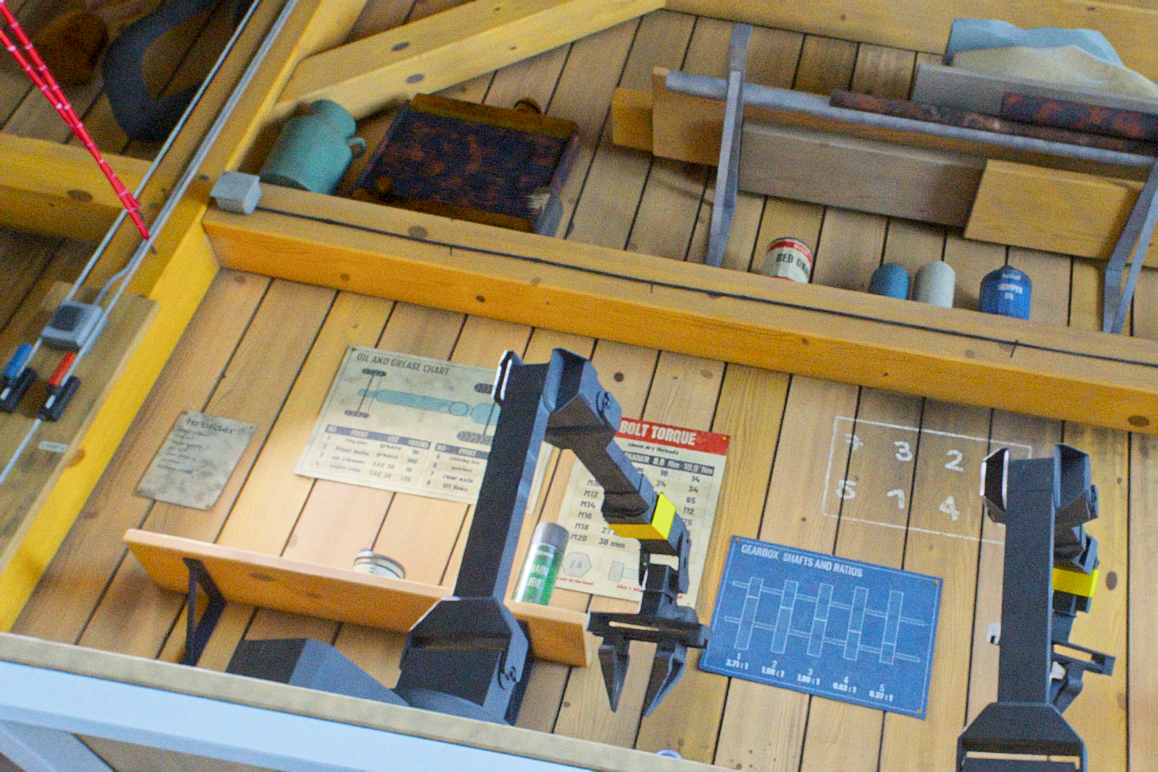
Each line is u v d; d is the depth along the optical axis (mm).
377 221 2487
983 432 2457
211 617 2138
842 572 2260
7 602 2085
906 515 2342
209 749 711
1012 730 969
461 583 1014
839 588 2240
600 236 2692
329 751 703
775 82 3000
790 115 2606
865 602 2228
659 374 2495
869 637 2190
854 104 2469
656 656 1340
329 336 2497
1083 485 1081
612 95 2939
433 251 2453
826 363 2460
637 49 3035
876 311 2435
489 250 2454
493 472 1057
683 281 2450
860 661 2163
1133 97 2519
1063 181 2537
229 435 2349
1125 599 2266
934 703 2131
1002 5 2938
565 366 1113
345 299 2552
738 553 2270
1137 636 2225
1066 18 2938
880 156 2603
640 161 2826
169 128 2735
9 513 2048
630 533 1369
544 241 2486
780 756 2062
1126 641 2231
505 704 972
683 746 2063
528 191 2615
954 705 2131
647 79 2978
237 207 2454
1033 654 999
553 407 1093
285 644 799
